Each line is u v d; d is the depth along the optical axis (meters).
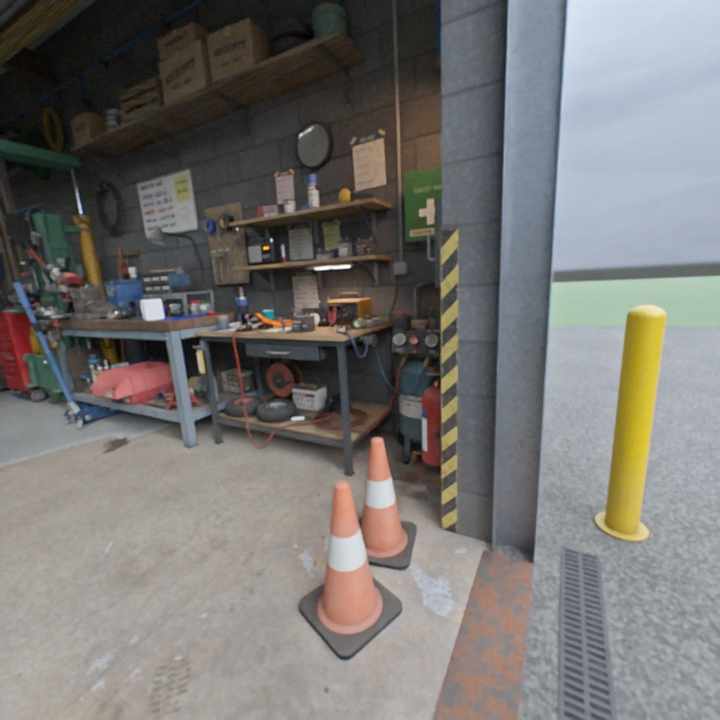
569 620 1.110
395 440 2.414
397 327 1.963
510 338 1.258
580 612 1.134
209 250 3.022
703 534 1.435
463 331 1.314
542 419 1.206
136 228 3.415
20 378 3.698
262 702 0.935
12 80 3.867
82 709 0.942
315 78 2.227
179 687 0.981
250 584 1.309
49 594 1.312
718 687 0.917
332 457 2.226
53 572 1.416
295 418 2.311
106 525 1.687
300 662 1.029
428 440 1.681
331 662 1.025
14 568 1.449
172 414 2.492
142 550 1.511
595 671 0.968
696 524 1.492
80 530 1.662
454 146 1.196
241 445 2.464
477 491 1.424
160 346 3.638
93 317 2.765
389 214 2.223
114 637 1.134
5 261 4.783
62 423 3.083
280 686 0.970
